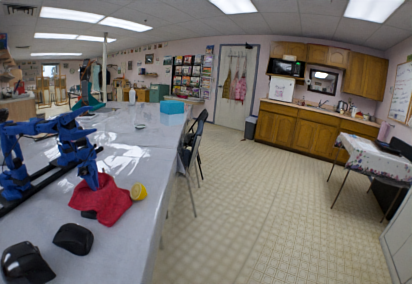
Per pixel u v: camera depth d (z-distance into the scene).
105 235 0.349
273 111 2.954
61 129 0.324
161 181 0.622
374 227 1.086
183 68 4.555
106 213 0.411
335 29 1.953
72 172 0.577
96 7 1.941
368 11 1.136
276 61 2.844
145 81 5.655
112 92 6.795
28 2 1.195
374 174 1.114
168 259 0.945
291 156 2.794
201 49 4.144
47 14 1.724
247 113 3.871
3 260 0.140
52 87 6.451
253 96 3.688
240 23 2.754
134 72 5.925
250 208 1.512
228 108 4.120
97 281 0.231
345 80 2.320
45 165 0.577
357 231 1.093
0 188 0.358
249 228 1.267
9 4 1.048
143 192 0.490
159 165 0.737
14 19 1.464
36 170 0.526
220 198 1.642
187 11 2.393
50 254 0.245
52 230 0.307
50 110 4.850
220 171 2.168
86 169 0.413
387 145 1.285
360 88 2.175
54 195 0.430
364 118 2.127
